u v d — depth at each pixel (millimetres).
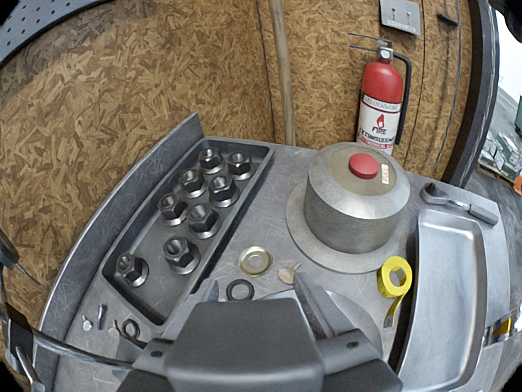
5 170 78
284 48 353
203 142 382
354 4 367
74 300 187
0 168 68
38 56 72
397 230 229
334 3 393
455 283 152
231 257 249
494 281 123
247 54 537
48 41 74
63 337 138
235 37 458
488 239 174
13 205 98
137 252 260
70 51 123
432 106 479
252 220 283
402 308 168
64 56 118
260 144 344
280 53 362
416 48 374
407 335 129
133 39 217
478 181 1280
